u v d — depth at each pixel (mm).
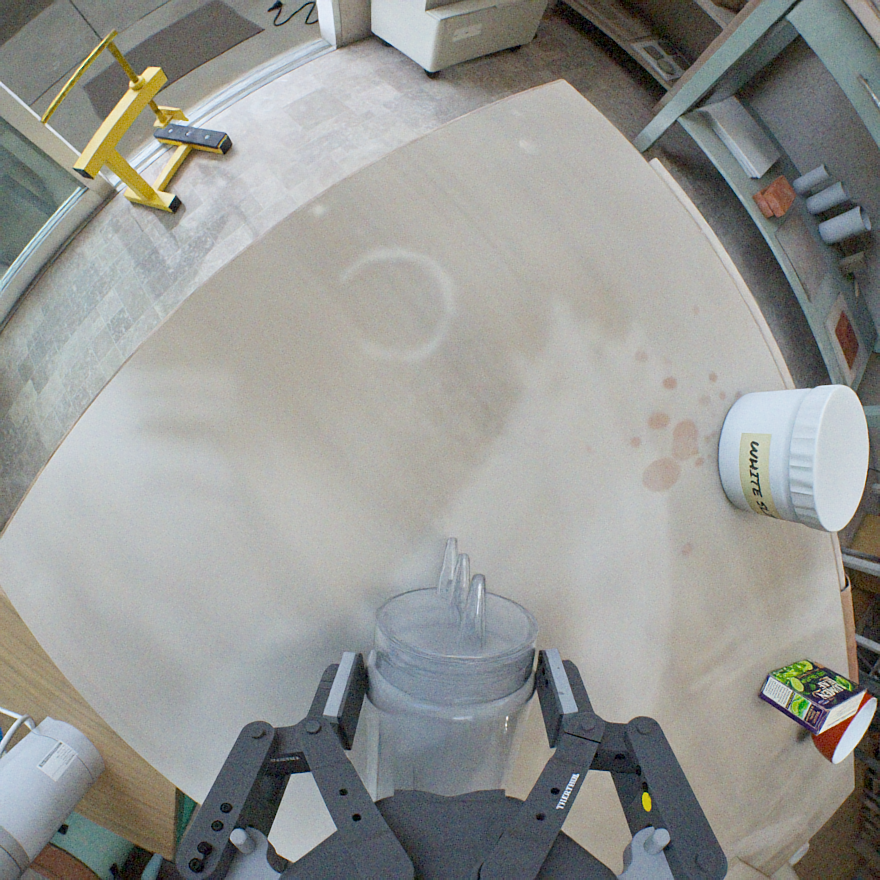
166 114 739
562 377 190
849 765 273
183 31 882
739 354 202
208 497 175
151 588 172
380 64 983
